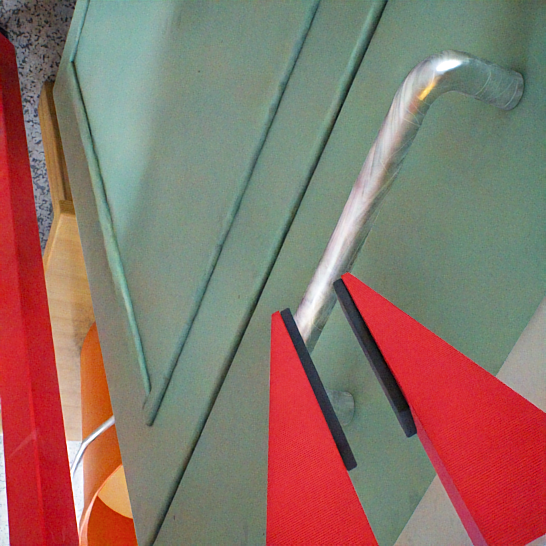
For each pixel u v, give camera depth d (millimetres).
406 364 143
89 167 703
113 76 693
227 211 442
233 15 484
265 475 375
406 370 142
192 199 499
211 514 417
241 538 386
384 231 321
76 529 514
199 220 485
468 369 137
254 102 442
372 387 313
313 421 142
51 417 568
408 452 289
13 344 611
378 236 324
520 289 254
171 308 504
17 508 515
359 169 343
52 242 837
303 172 385
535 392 196
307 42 399
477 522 119
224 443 415
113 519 862
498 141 272
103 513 850
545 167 252
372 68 345
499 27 279
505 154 268
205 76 510
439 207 294
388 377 145
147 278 549
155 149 572
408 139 262
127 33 675
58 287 863
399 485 291
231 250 441
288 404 147
